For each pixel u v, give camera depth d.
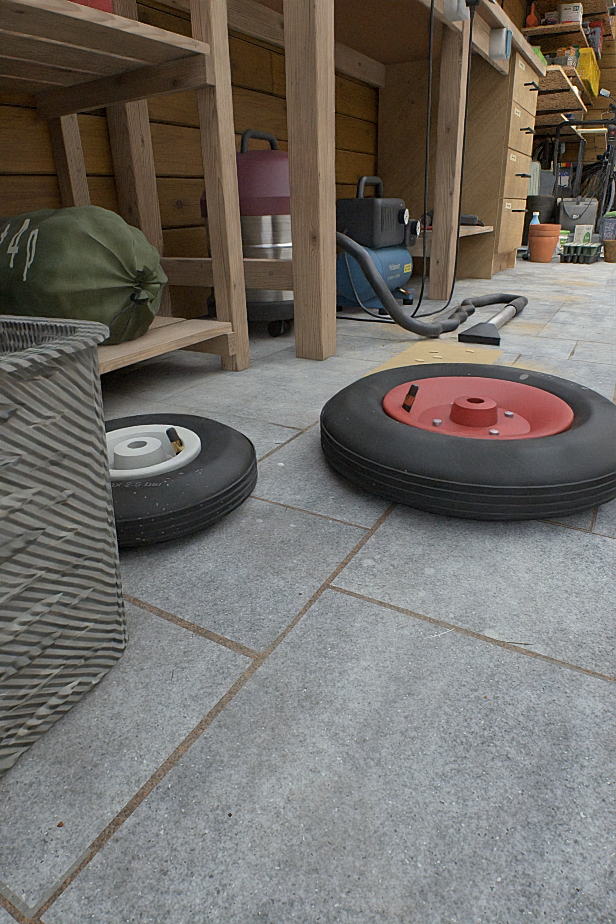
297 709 0.355
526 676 0.373
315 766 0.317
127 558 0.515
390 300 1.245
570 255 2.917
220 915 0.246
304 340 1.143
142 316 0.899
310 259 1.061
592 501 0.528
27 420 0.273
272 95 1.694
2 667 0.293
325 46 0.913
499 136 2.082
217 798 0.300
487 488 0.506
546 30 4.017
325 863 0.267
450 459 0.525
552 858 0.264
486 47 1.693
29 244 0.812
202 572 0.493
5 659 0.294
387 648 0.402
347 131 2.125
